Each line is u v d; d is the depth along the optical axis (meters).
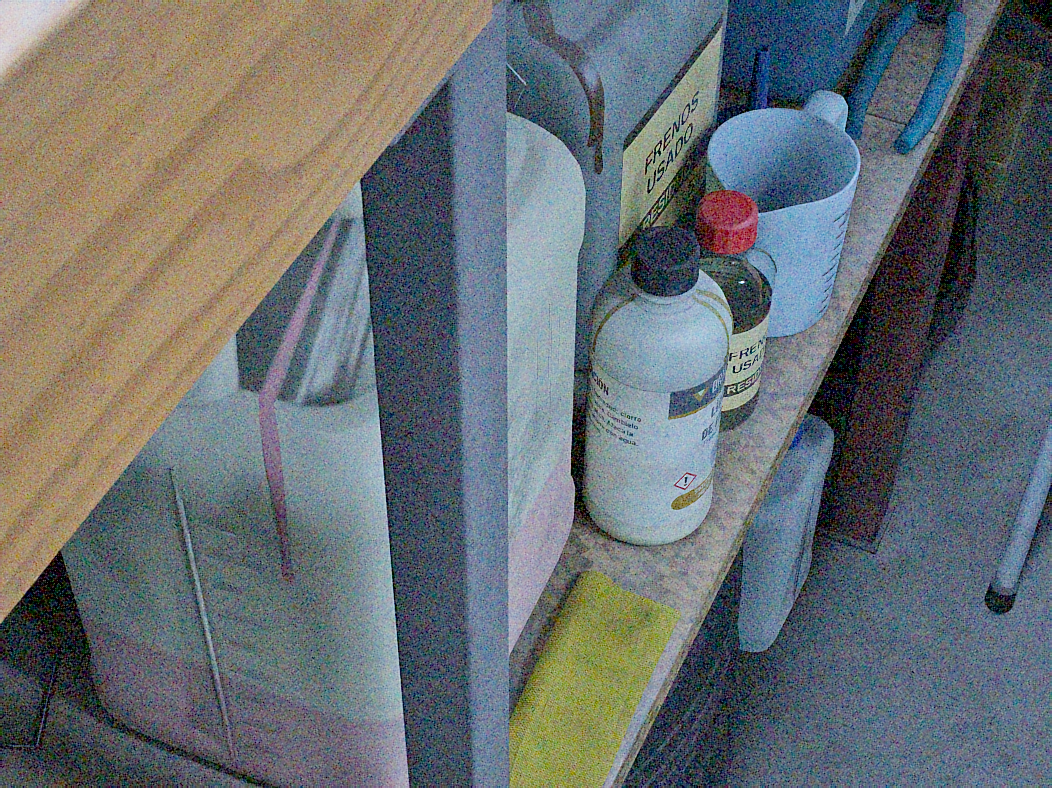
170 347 0.340
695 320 0.897
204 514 0.747
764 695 1.747
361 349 0.731
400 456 0.555
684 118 1.059
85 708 0.932
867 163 1.227
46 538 0.321
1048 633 1.797
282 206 0.365
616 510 0.987
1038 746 1.709
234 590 0.779
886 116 1.262
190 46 0.313
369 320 0.742
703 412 0.934
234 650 0.815
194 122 0.322
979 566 1.853
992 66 2.314
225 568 0.769
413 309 0.505
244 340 0.735
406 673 0.641
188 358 0.348
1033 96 2.307
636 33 0.955
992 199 2.225
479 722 0.650
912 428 1.980
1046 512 1.901
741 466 1.045
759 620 1.733
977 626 1.802
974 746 1.709
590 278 1.032
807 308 1.101
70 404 0.314
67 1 0.279
